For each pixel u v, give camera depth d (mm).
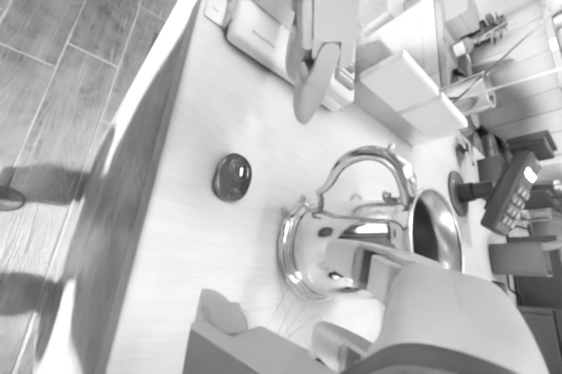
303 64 172
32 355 802
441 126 432
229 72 263
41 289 840
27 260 829
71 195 924
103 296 245
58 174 912
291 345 91
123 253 232
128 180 311
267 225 260
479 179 713
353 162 203
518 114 1176
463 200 577
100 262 303
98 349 209
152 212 198
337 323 297
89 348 231
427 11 1266
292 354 86
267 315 243
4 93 862
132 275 184
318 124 335
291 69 217
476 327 66
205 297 121
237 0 266
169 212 205
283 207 277
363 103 411
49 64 951
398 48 1332
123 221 269
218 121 246
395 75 341
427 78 350
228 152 247
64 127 945
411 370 58
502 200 498
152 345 183
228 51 267
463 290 83
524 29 1248
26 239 836
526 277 734
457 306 74
